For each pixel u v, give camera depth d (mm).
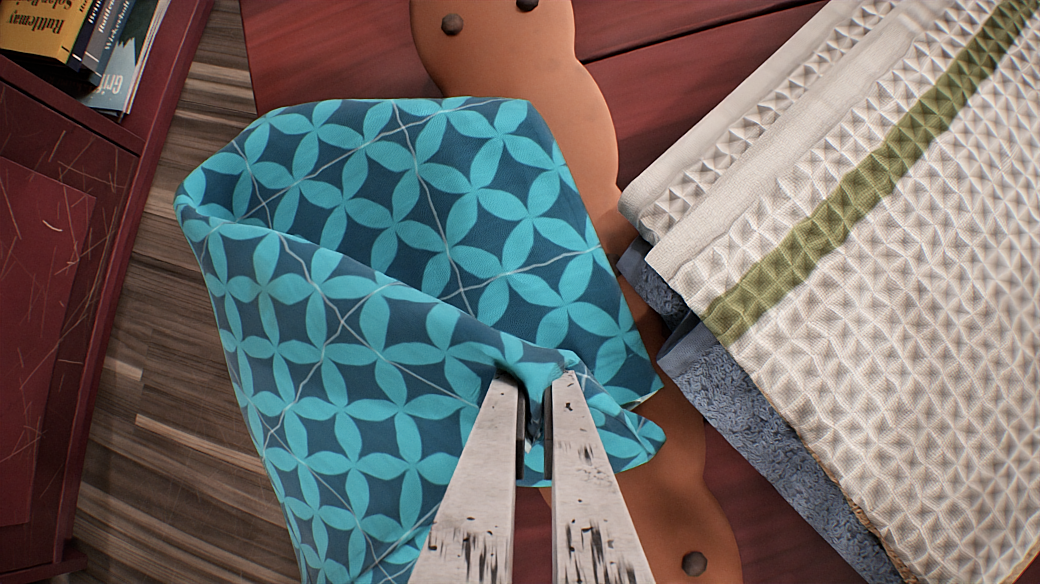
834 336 215
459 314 215
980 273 211
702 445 253
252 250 242
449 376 219
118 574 808
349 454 242
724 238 225
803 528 244
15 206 604
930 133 219
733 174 232
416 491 233
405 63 286
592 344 251
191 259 848
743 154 234
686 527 249
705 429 254
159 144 864
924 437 207
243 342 254
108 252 771
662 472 252
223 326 263
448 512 152
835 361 214
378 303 223
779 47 269
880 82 225
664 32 275
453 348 212
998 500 196
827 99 228
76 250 711
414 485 233
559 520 149
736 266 222
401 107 264
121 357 844
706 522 248
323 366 235
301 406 245
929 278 213
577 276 251
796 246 220
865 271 216
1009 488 196
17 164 594
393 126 261
